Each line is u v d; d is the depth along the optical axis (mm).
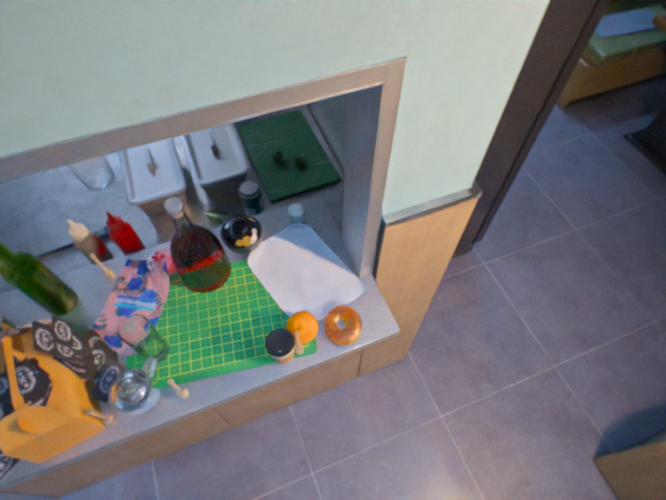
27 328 863
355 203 958
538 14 641
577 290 2187
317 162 1460
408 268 1169
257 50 519
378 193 854
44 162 527
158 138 561
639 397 1905
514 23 638
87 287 1118
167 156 1357
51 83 461
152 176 1312
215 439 1805
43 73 450
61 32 426
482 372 1961
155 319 1066
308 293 1109
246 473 1737
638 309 2132
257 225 1129
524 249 2318
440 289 2186
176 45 478
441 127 769
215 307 1086
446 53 635
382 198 874
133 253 1174
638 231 2384
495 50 667
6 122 476
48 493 1581
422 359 1992
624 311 2126
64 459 902
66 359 883
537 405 1884
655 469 1453
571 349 2021
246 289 1114
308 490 1706
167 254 1114
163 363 1009
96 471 1587
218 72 523
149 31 456
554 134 2792
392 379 1942
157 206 1312
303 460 1764
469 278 2221
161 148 1375
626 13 2760
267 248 1184
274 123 1562
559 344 2034
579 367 1975
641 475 1525
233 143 1389
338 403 1885
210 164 1339
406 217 937
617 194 2526
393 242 1012
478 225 2039
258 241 1117
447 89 696
